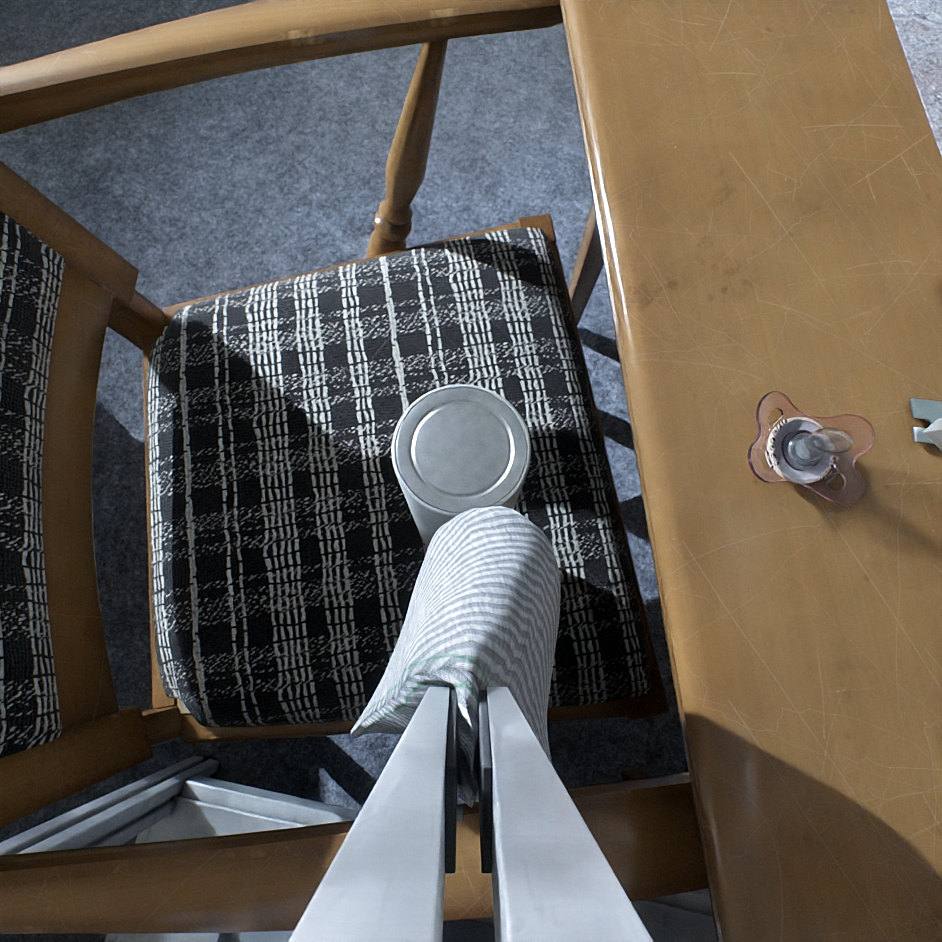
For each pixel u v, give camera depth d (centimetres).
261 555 55.6
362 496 57.3
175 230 117.7
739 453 29.5
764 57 36.1
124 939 73.7
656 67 35.8
